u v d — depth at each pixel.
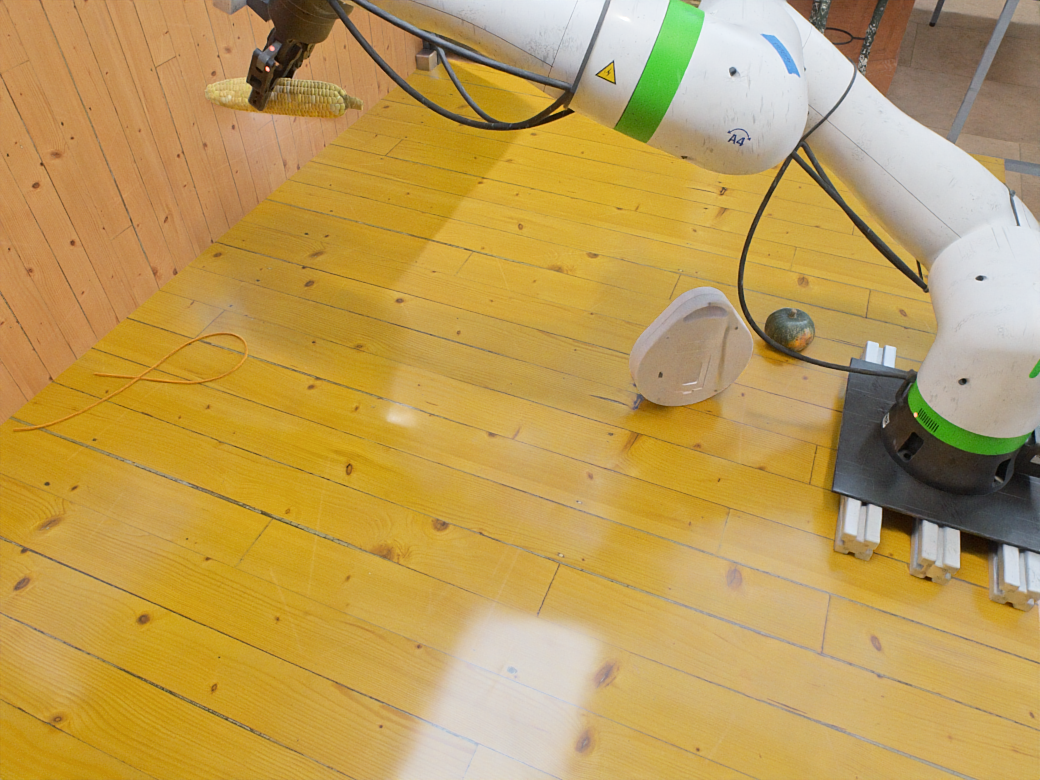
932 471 0.914
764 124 0.673
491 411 1.071
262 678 0.805
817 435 1.042
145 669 0.811
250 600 0.867
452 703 0.787
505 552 0.912
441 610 0.859
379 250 1.335
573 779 0.737
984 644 0.834
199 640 0.834
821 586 0.882
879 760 0.750
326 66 1.514
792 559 0.907
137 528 0.934
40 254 1.034
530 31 0.668
